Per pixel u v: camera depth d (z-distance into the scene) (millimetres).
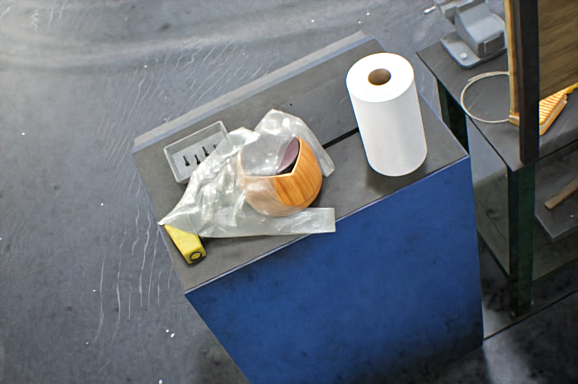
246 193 1544
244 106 1820
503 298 2338
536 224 2226
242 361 1850
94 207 3098
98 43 3709
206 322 1677
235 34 3432
